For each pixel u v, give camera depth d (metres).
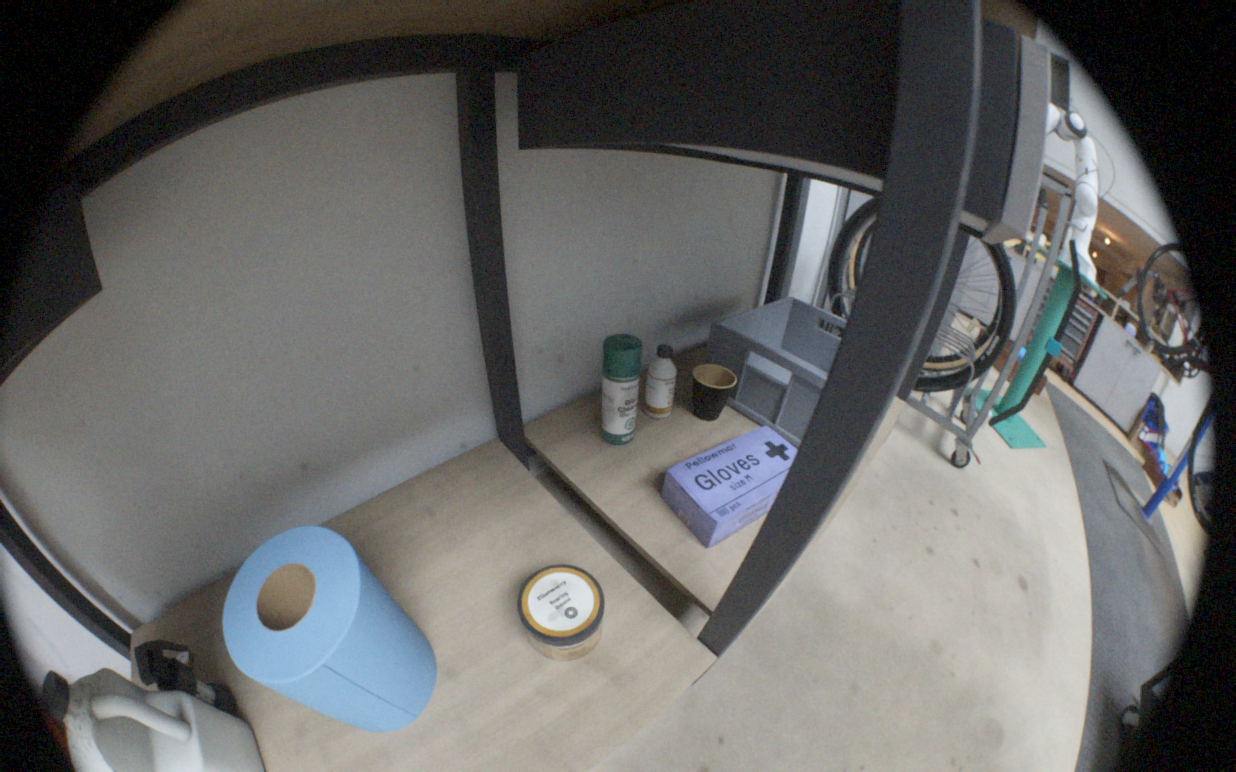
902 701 0.464
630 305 0.823
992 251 0.633
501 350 0.592
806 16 0.109
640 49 0.201
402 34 0.227
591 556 0.542
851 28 0.097
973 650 0.498
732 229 0.896
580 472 0.667
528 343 0.707
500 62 0.320
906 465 0.932
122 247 0.171
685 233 0.801
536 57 0.276
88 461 0.219
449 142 0.407
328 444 0.537
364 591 0.276
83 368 0.180
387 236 0.436
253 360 0.389
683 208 0.752
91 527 0.236
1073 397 1.542
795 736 0.459
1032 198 0.079
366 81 0.281
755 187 0.856
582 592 0.415
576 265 0.675
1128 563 0.473
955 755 0.351
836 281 1.102
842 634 0.586
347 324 0.467
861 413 0.187
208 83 0.124
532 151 0.489
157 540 0.350
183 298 0.274
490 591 0.494
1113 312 1.046
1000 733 0.341
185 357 0.309
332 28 0.157
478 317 0.569
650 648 0.439
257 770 0.235
